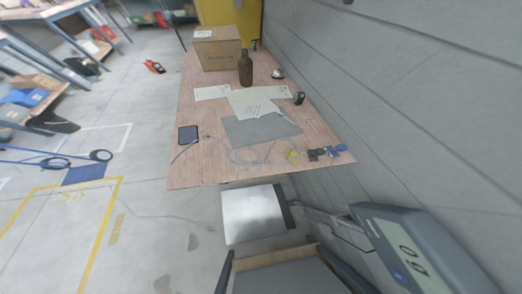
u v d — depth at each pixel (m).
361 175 0.422
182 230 0.967
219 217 1.013
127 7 3.589
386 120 0.316
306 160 0.422
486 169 0.199
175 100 1.875
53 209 1.063
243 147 0.449
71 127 1.486
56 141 1.472
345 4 0.324
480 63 0.184
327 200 0.655
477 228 0.220
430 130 0.247
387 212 0.276
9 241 0.944
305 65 0.573
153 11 3.743
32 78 1.682
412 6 0.233
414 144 0.275
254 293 0.556
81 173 1.235
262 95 0.625
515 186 0.180
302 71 0.605
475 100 0.194
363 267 0.514
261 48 0.959
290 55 0.676
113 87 2.095
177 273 0.834
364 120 0.369
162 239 0.938
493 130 0.186
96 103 1.862
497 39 0.169
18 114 1.401
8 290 0.802
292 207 1.046
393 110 0.297
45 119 1.423
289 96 0.618
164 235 0.951
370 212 0.314
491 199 0.201
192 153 0.444
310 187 0.810
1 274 0.844
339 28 0.377
